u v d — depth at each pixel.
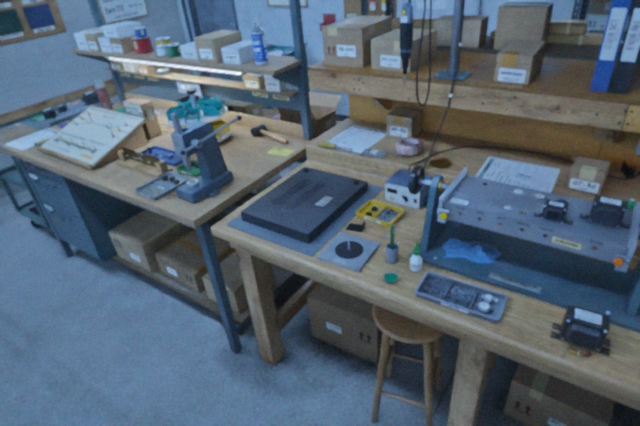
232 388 2.131
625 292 1.239
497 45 1.959
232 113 2.626
